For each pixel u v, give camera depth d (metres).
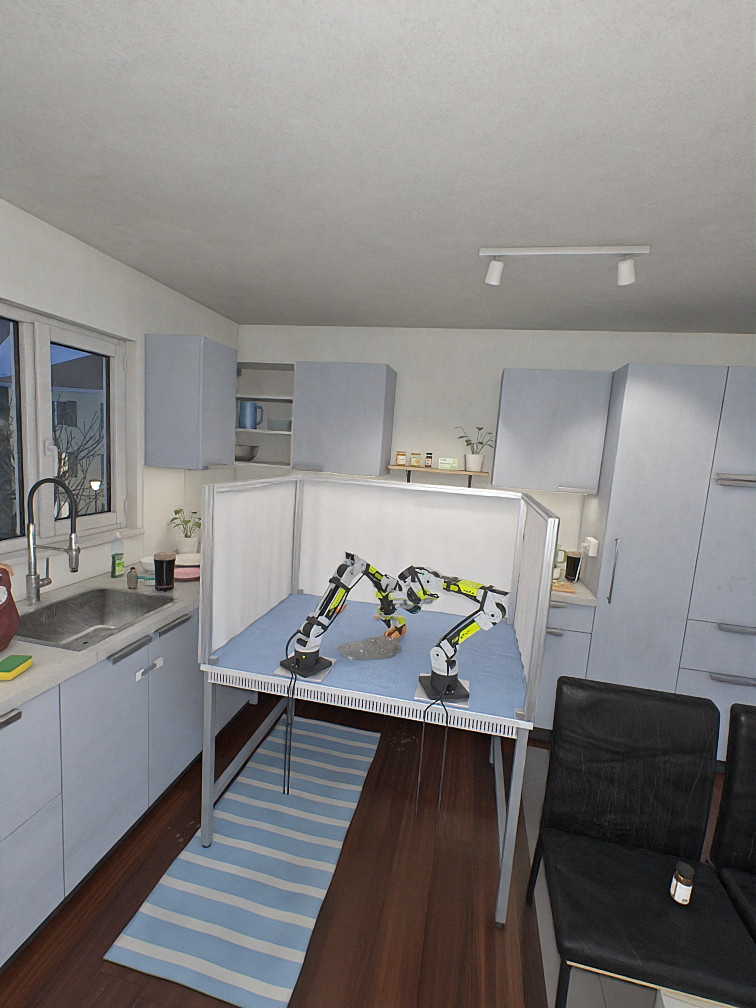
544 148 1.229
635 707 1.457
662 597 2.465
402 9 0.866
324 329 3.301
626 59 0.940
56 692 1.426
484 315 2.770
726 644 2.427
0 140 1.362
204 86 1.093
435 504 2.434
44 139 1.342
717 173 1.283
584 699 1.488
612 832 1.486
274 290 2.575
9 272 1.779
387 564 2.528
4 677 1.337
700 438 2.341
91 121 1.248
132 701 1.766
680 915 1.241
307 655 1.734
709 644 2.444
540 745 2.703
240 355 3.456
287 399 3.089
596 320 2.714
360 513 2.522
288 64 1.012
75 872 1.569
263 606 2.280
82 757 1.551
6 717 1.243
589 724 1.477
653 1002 1.453
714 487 2.354
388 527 2.502
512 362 3.066
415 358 3.193
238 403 3.484
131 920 1.572
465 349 3.118
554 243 1.772
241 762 2.095
